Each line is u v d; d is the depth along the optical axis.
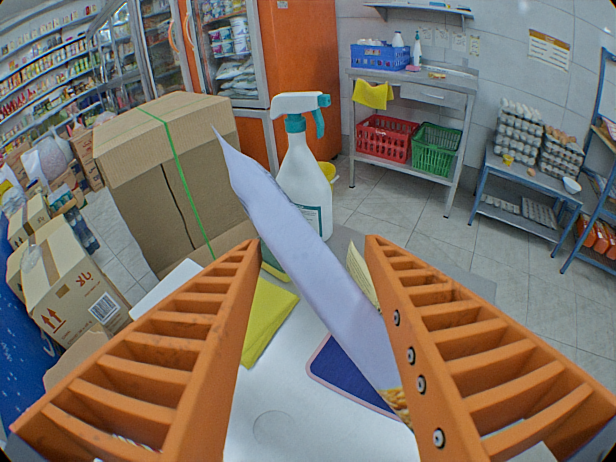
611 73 0.605
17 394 0.267
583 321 0.862
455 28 1.209
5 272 0.621
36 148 1.799
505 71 1.182
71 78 2.603
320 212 0.463
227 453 0.239
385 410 0.272
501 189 1.630
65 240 0.658
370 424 0.262
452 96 1.173
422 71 1.391
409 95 1.317
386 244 0.089
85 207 2.205
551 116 1.126
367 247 0.094
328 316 0.076
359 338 0.073
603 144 0.909
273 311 0.398
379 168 2.169
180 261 1.326
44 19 1.709
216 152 1.212
